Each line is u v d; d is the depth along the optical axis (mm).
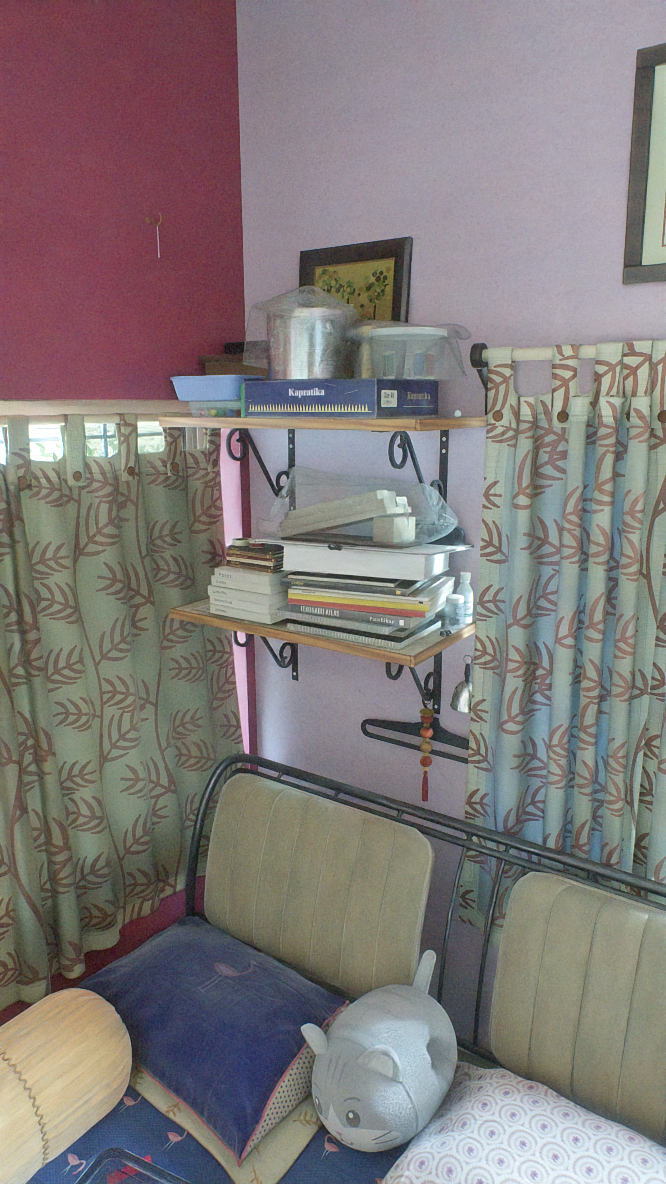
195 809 2132
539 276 1629
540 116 1566
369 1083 1399
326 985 2387
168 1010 1632
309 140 1865
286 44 1849
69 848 1741
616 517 1562
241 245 2028
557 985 1501
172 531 1996
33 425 1633
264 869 1897
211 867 1981
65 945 1770
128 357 1766
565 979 1495
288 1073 1518
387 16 1700
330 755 2210
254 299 2046
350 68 1771
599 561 1529
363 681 2093
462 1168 1268
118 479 1842
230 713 2261
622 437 1519
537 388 1677
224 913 1967
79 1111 1433
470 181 1670
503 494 1680
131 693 1905
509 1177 1238
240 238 2021
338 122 1814
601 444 1476
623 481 1540
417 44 1676
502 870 1660
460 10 1612
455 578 1878
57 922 1769
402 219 1773
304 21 1812
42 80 1506
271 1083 1499
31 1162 1358
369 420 1538
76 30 1553
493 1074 1484
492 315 1701
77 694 1760
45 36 1500
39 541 1681
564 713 1655
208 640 2173
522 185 1612
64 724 1771
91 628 1819
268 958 1797
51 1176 1424
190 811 2130
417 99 1699
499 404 1635
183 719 2085
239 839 1946
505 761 1758
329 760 2216
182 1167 1441
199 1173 1429
